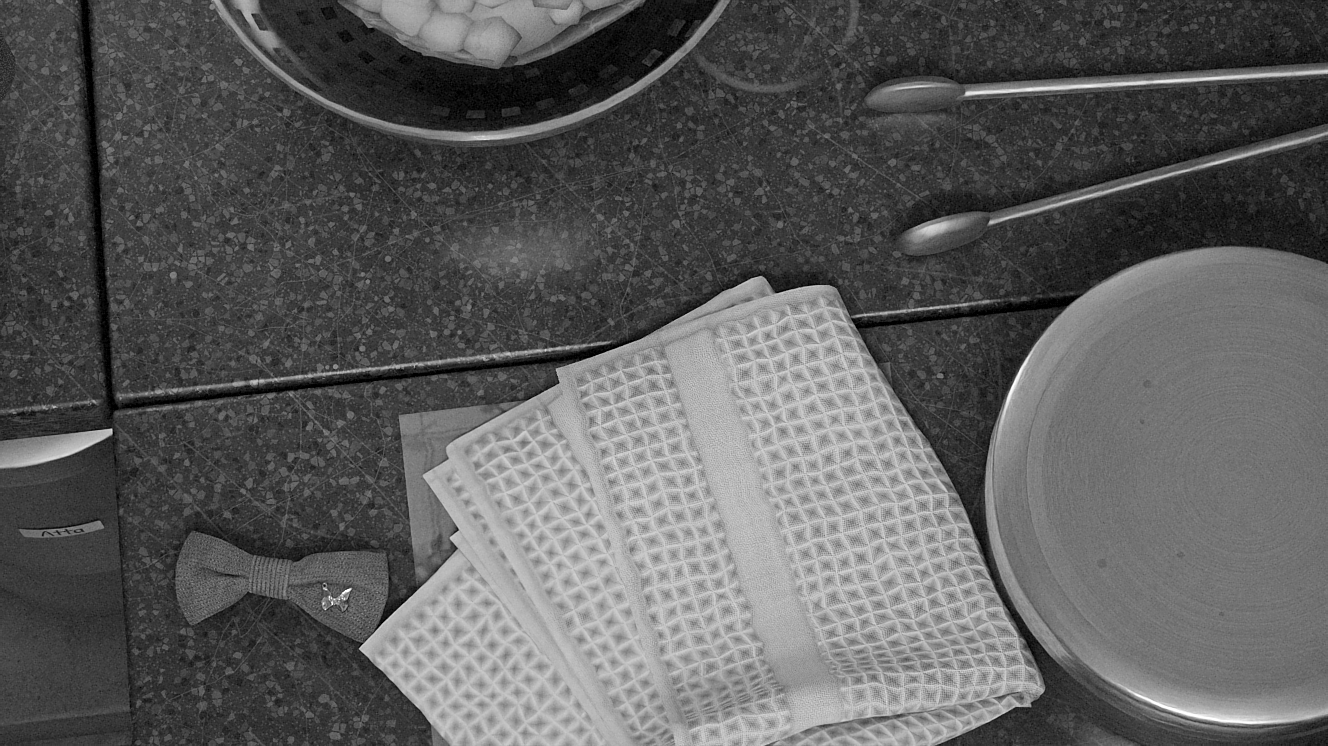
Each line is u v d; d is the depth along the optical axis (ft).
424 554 4.480
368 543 4.489
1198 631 4.208
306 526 4.498
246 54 4.700
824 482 4.435
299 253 4.611
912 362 4.547
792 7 4.703
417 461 4.518
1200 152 4.627
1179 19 4.685
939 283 4.579
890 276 4.583
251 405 4.549
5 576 6.858
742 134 4.649
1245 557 4.233
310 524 4.499
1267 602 4.217
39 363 4.573
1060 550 4.242
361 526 4.496
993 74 4.667
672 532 4.417
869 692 4.228
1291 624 4.208
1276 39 4.673
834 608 4.381
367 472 4.518
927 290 4.576
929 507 4.421
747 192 4.624
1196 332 4.322
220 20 4.715
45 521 6.328
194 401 4.556
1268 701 4.179
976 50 4.678
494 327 4.574
